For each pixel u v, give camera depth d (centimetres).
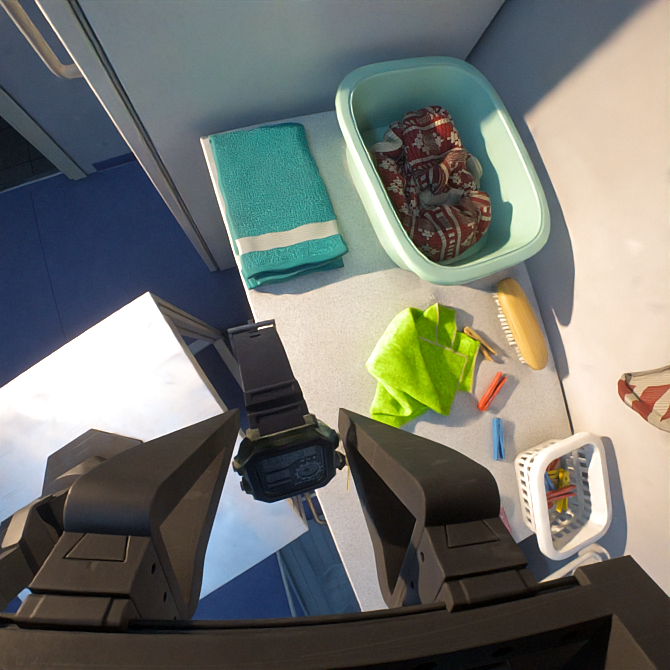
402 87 44.9
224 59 37.2
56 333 118.9
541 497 45.1
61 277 120.2
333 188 50.4
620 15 29.4
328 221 47.5
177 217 74.6
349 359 49.5
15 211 117.4
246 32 34.4
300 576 130.9
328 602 132.3
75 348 47.3
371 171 39.8
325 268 48.2
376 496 10.7
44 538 30.8
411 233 45.6
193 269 130.2
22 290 116.9
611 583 5.4
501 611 5.1
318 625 5.1
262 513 51.2
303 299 48.7
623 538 50.9
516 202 48.1
